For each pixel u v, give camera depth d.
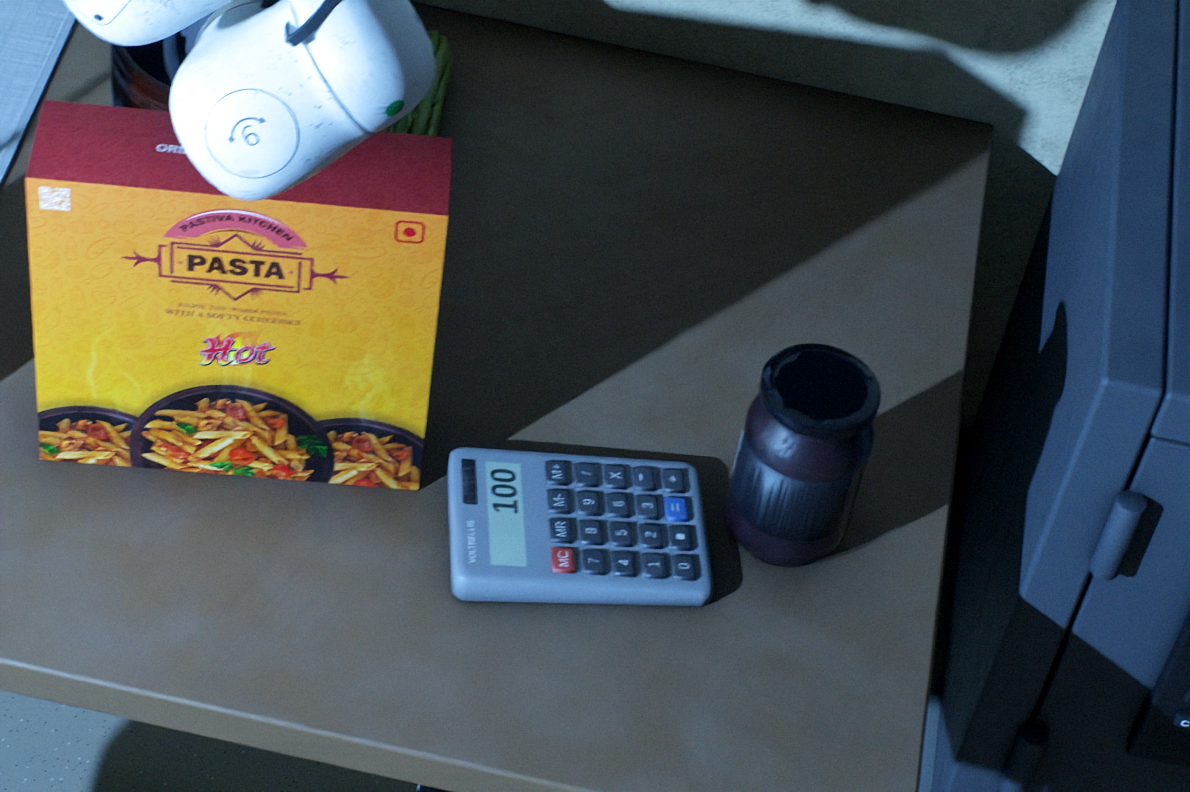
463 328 1.542
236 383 1.384
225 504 1.423
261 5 1.209
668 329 1.562
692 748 1.346
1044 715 1.567
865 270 1.620
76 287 1.331
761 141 1.696
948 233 1.655
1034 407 1.602
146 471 1.433
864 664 1.399
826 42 1.718
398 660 1.363
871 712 1.377
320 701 1.338
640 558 1.413
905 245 1.642
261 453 1.424
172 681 1.336
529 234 1.606
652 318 1.567
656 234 1.620
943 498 1.492
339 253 1.313
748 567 1.437
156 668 1.340
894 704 1.382
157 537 1.401
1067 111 1.721
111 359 1.370
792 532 1.409
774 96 1.731
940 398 1.549
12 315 1.504
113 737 2.209
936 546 1.465
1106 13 1.660
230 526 1.413
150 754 2.201
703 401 1.523
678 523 1.436
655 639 1.393
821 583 1.435
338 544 1.413
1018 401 1.687
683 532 1.429
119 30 1.132
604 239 1.611
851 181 1.679
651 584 1.402
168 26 1.135
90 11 1.126
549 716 1.349
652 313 1.570
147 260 1.317
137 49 1.526
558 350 1.538
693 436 1.502
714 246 1.619
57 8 1.700
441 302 1.555
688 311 1.575
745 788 1.332
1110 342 1.380
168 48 1.209
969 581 1.739
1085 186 1.590
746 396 1.530
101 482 1.424
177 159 1.299
